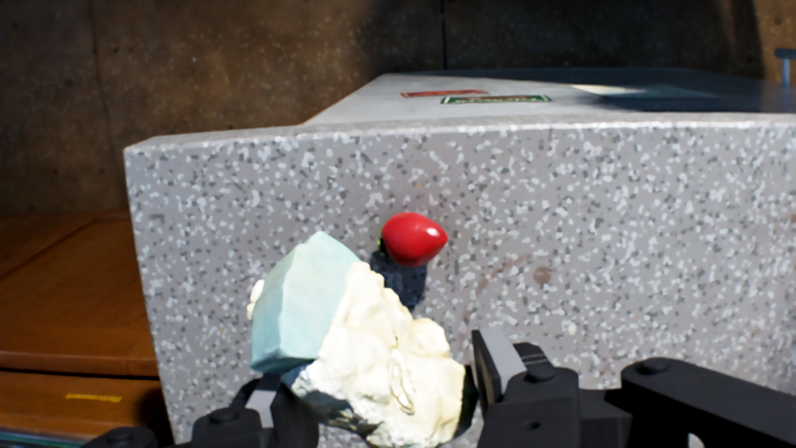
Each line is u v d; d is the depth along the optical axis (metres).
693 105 0.456
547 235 0.300
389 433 0.128
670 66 1.150
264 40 1.166
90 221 1.096
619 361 0.315
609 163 0.291
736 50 1.135
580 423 0.100
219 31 1.163
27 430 0.471
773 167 0.288
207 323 0.317
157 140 0.314
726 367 0.315
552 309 0.309
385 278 0.308
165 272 0.311
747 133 0.284
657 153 0.289
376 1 1.143
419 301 0.310
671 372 0.103
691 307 0.307
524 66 1.163
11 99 1.204
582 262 0.303
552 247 0.301
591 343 0.313
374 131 0.292
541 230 0.299
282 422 0.120
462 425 0.138
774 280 0.302
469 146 0.291
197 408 0.330
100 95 1.199
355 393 0.125
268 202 0.301
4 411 0.495
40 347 0.583
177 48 1.173
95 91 1.197
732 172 0.289
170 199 0.302
